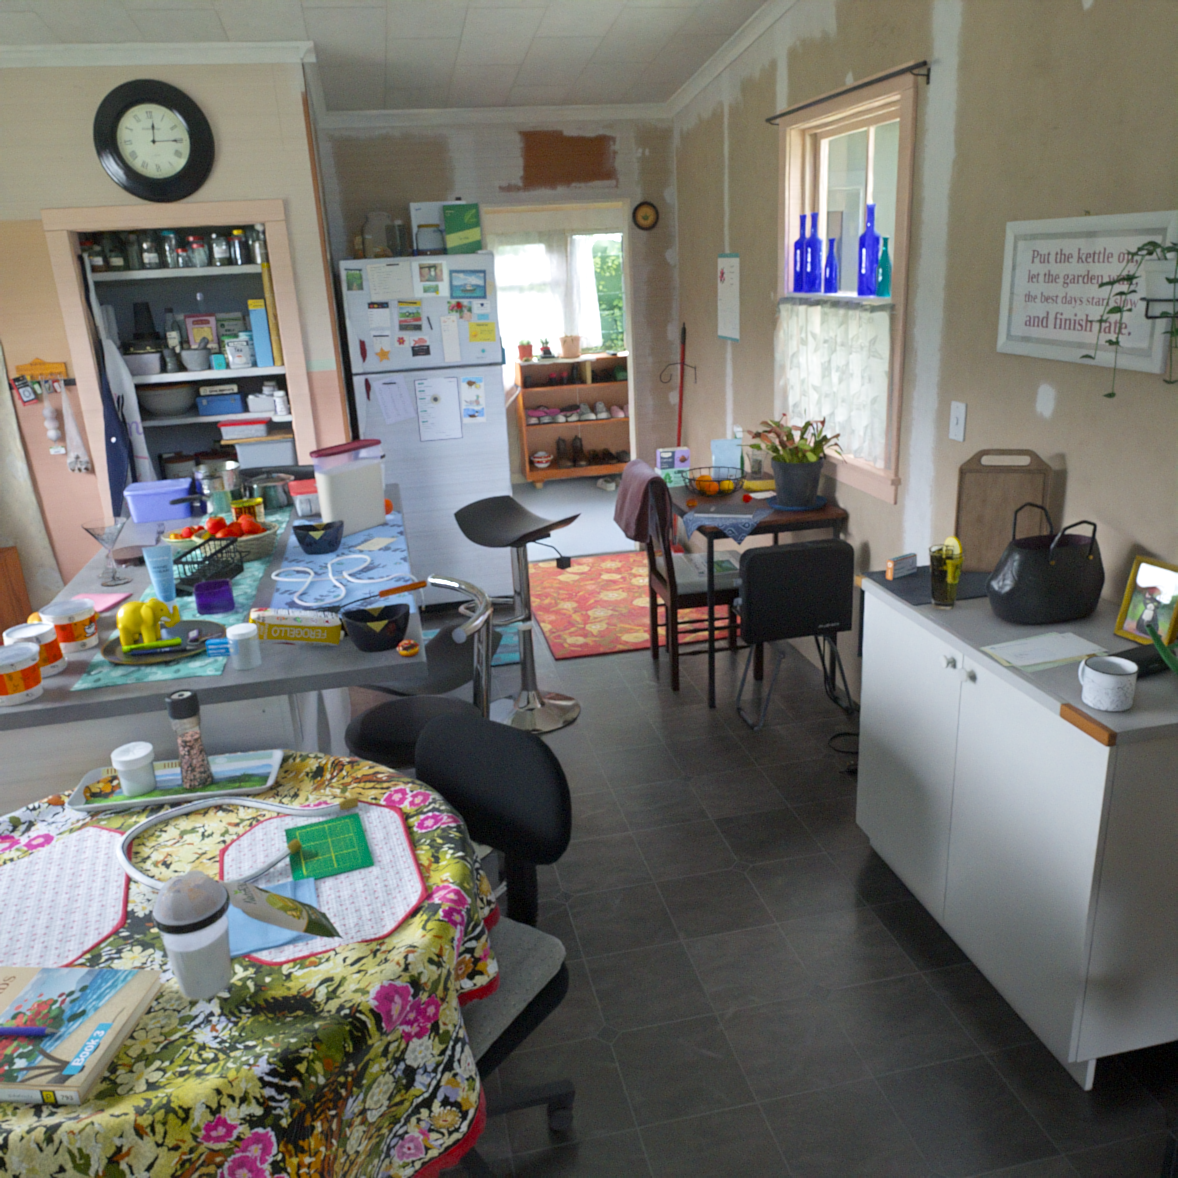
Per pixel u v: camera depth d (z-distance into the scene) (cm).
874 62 321.0
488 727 188.4
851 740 358.0
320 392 433.8
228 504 347.4
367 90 457.5
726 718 379.8
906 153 305.4
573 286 765.0
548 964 180.5
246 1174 122.5
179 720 188.1
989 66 264.1
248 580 271.5
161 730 205.9
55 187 390.2
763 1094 210.8
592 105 510.9
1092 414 240.7
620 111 516.8
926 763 246.9
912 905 267.8
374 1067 135.0
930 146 295.3
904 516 334.9
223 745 209.6
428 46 404.6
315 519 333.6
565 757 356.8
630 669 429.1
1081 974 196.7
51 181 389.3
